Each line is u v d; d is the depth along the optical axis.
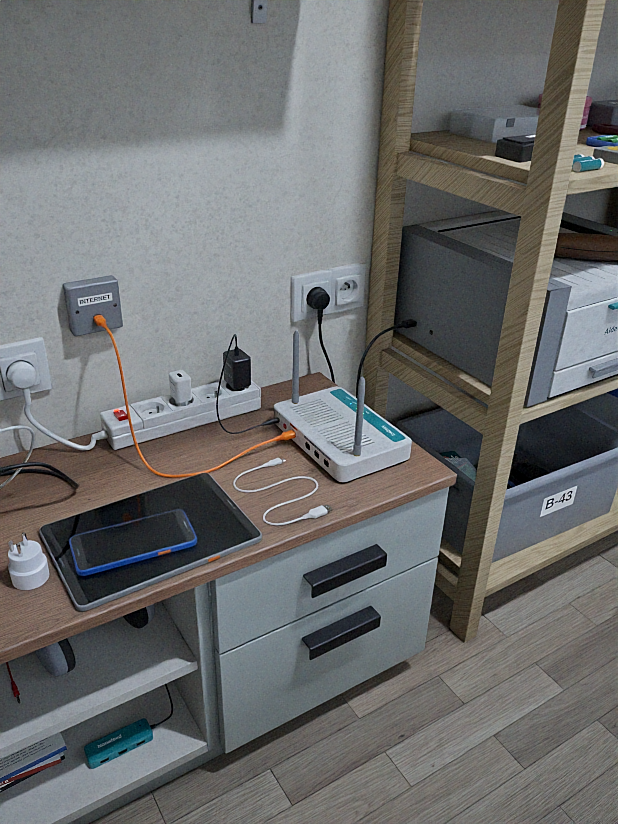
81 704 0.947
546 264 0.998
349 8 1.079
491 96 1.291
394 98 1.149
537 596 1.483
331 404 1.176
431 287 1.266
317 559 1.002
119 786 1.032
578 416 1.553
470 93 1.263
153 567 0.876
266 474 1.063
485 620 1.423
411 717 1.230
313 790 1.115
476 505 1.235
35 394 1.089
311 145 1.149
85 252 1.033
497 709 1.248
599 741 1.199
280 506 0.999
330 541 1.000
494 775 1.143
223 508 0.978
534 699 1.267
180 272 1.127
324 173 1.185
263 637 1.017
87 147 0.970
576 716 1.239
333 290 1.292
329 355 1.370
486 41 1.231
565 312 1.084
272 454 1.109
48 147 0.944
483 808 1.096
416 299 1.310
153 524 0.933
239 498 1.012
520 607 1.455
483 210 1.407
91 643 1.034
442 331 1.271
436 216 1.349
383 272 1.291
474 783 1.130
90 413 1.154
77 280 1.045
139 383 1.177
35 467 1.066
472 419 1.195
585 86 0.885
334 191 1.211
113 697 0.957
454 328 1.242
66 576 0.860
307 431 1.103
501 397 1.114
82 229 1.016
